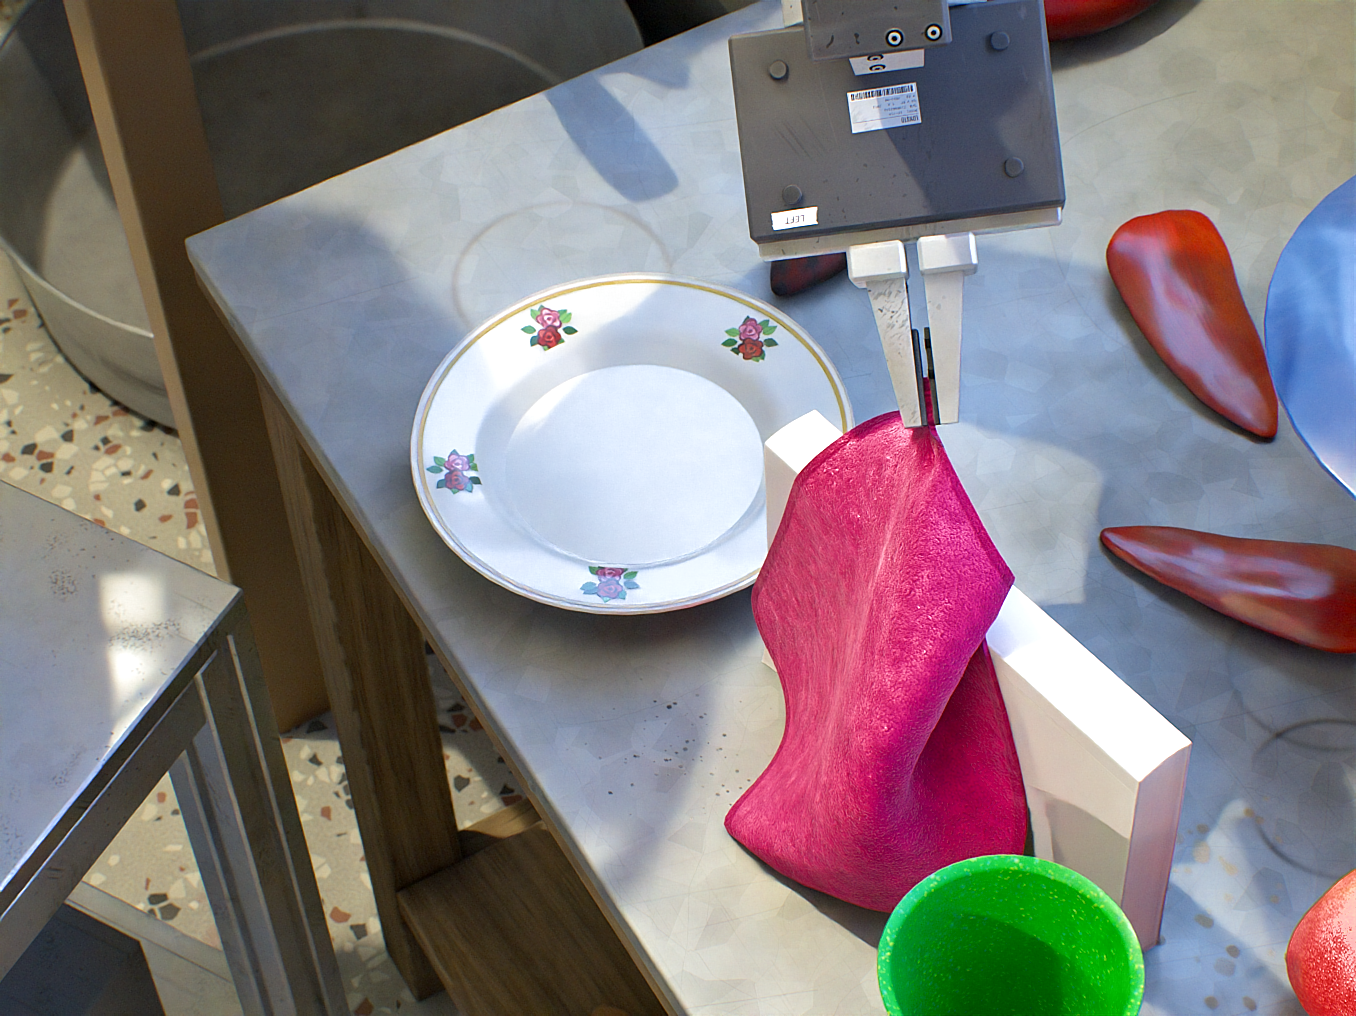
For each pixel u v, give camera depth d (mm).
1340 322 1053
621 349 1231
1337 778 1097
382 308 1266
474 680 1141
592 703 1132
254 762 1390
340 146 2213
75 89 2203
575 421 1214
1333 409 1031
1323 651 1133
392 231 1295
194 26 2262
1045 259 1269
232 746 1350
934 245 955
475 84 2250
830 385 1201
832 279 1267
